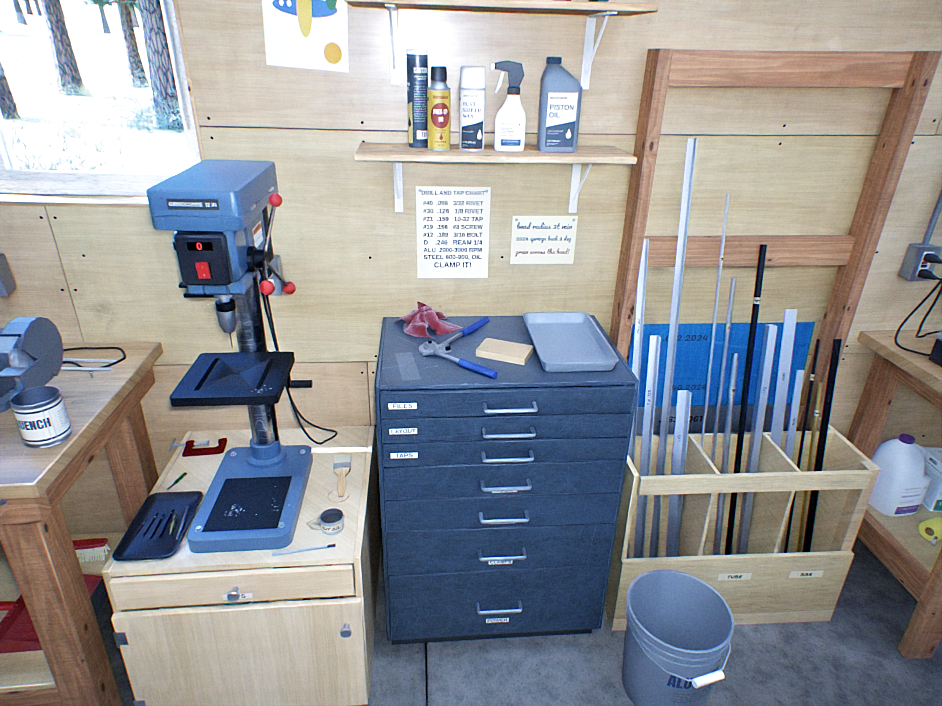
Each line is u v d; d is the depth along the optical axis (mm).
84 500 2177
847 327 2018
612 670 1955
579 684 1909
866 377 2241
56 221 1767
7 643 1710
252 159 1739
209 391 1462
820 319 2122
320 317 1959
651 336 1940
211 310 1918
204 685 1654
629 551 2239
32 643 1719
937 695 1927
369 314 1969
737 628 2114
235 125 1698
